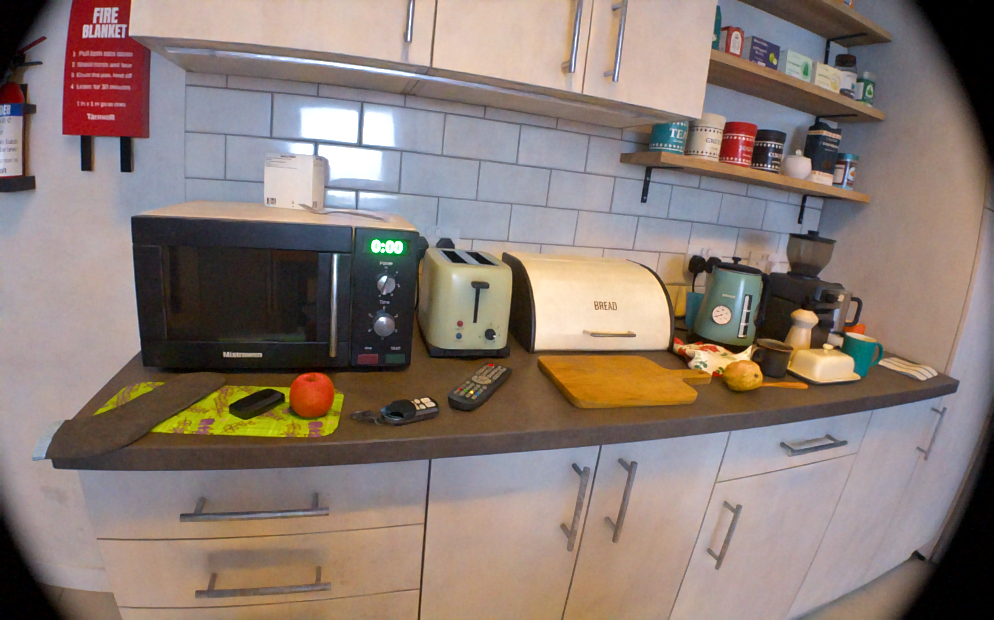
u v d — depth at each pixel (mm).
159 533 604
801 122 1437
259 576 668
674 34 895
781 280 1243
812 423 952
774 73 1137
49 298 965
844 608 1374
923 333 1210
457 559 764
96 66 843
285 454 586
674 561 938
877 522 1210
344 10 724
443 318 899
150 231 657
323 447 598
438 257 965
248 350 746
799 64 1176
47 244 936
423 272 1039
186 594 641
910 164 1242
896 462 1141
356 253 755
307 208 888
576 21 793
